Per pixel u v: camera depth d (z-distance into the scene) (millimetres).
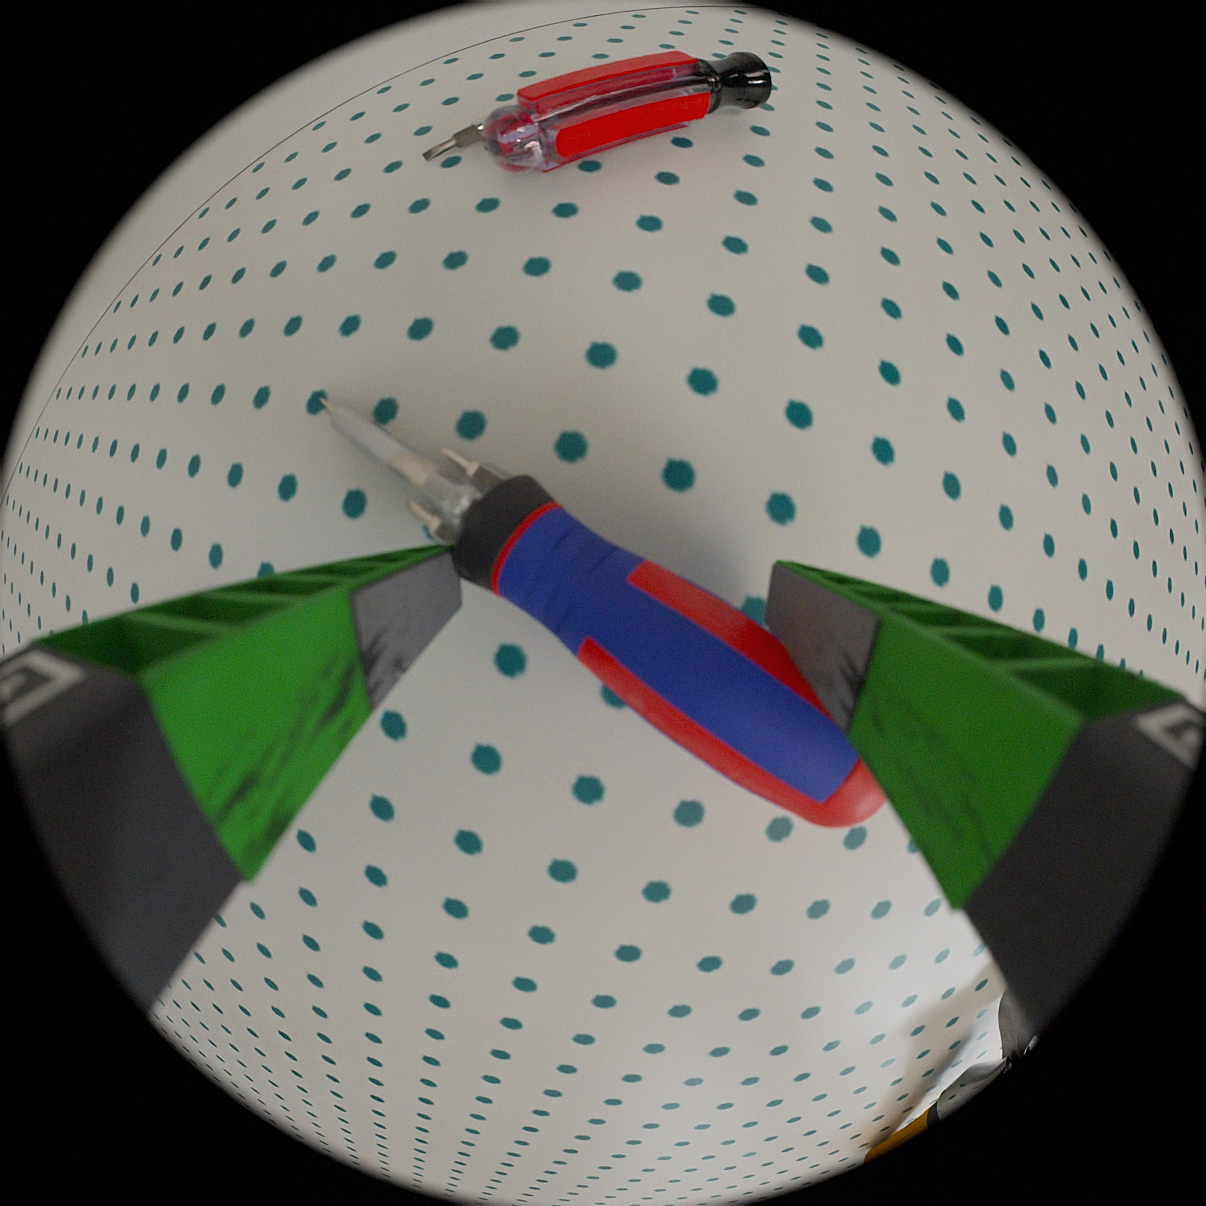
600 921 123
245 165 117
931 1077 122
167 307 122
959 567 117
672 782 121
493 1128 129
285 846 125
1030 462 115
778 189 115
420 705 122
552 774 122
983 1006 120
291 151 118
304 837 125
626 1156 128
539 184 117
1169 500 111
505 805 122
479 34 107
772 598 101
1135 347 108
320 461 121
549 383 119
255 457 122
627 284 118
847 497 118
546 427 119
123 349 123
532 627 121
